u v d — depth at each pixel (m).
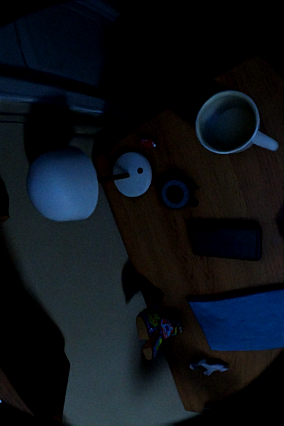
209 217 0.369
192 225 0.384
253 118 0.276
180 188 0.375
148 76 1.143
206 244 0.370
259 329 0.338
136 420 0.419
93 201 0.291
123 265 0.534
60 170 0.256
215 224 0.359
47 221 0.410
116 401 0.401
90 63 0.834
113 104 0.690
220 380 0.430
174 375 0.534
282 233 0.292
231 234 0.334
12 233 0.353
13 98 0.409
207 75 0.934
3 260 0.330
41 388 0.255
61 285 0.395
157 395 0.494
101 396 0.381
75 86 0.714
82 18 0.910
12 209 0.364
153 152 0.412
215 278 0.389
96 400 0.370
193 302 0.424
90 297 0.435
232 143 0.306
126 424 0.395
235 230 0.328
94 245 0.481
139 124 0.813
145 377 0.483
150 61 1.107
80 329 0.397
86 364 0.382
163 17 0.966
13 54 0.543
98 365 0.400
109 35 1.062
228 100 0.252
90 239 0.477
